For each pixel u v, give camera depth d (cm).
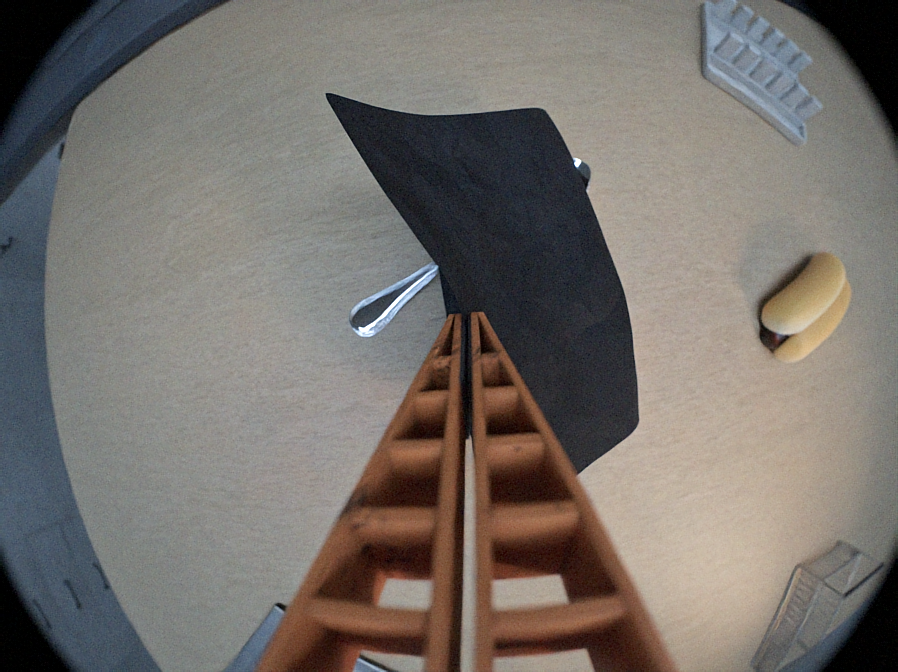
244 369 24.5
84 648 55.4
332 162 23.8
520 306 15.2
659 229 22.7
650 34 22.0
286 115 23.9
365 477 5.1
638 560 23.3
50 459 78.0
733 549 22.8
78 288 25.7
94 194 25.4
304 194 24.0
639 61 22.2
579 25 22.4
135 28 23.3
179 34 24.5
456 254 12.3
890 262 20.4
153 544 25.8
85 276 25.6
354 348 24.0
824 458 21.9
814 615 21.9
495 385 8.6
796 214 21.7
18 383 68.2
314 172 23.9
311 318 24.1
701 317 22.7
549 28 22.6
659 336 22.9
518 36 22.8
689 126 22.2
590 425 18.2
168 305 24.9
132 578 26.4
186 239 24.6
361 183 23.7
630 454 23.2
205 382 24.8
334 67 23.6
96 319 25.5
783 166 21.6
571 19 22.4
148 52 24.8
